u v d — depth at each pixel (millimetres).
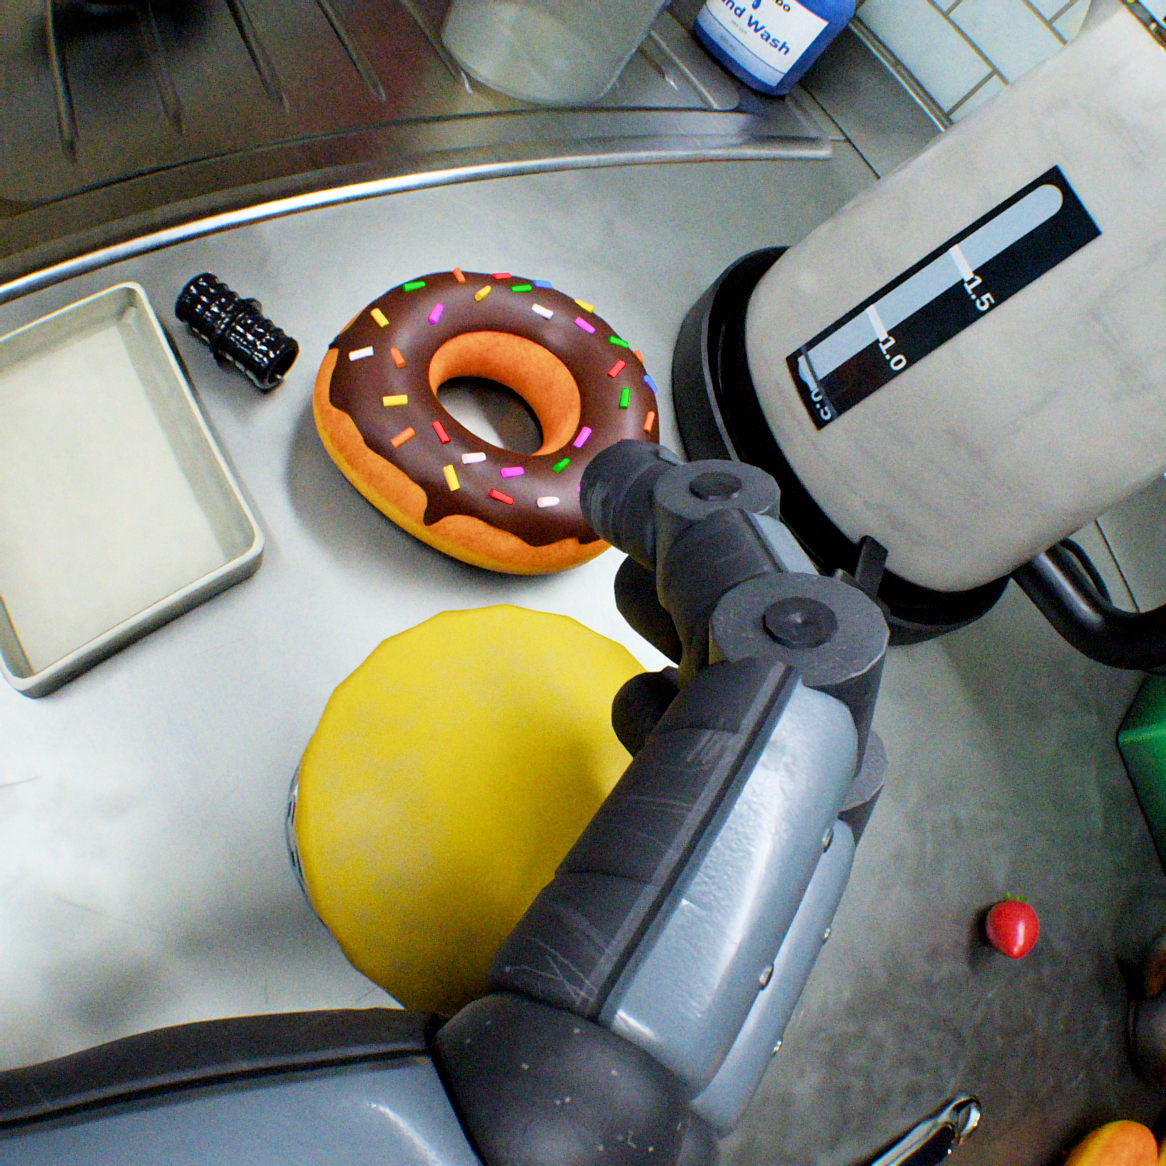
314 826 116
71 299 190
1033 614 355
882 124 419
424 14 311
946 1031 250
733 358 273
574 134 314
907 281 205
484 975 120
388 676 130
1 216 180
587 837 55
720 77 400
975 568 255
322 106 263
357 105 272
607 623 243
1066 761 333
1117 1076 289
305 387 220
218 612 188
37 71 204
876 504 242
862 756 74
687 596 82
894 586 270
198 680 180
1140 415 181
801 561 81
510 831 131
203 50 245
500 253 273
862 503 245
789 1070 217
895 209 212
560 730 142
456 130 282
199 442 193
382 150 261
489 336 222
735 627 70
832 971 237
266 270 226
